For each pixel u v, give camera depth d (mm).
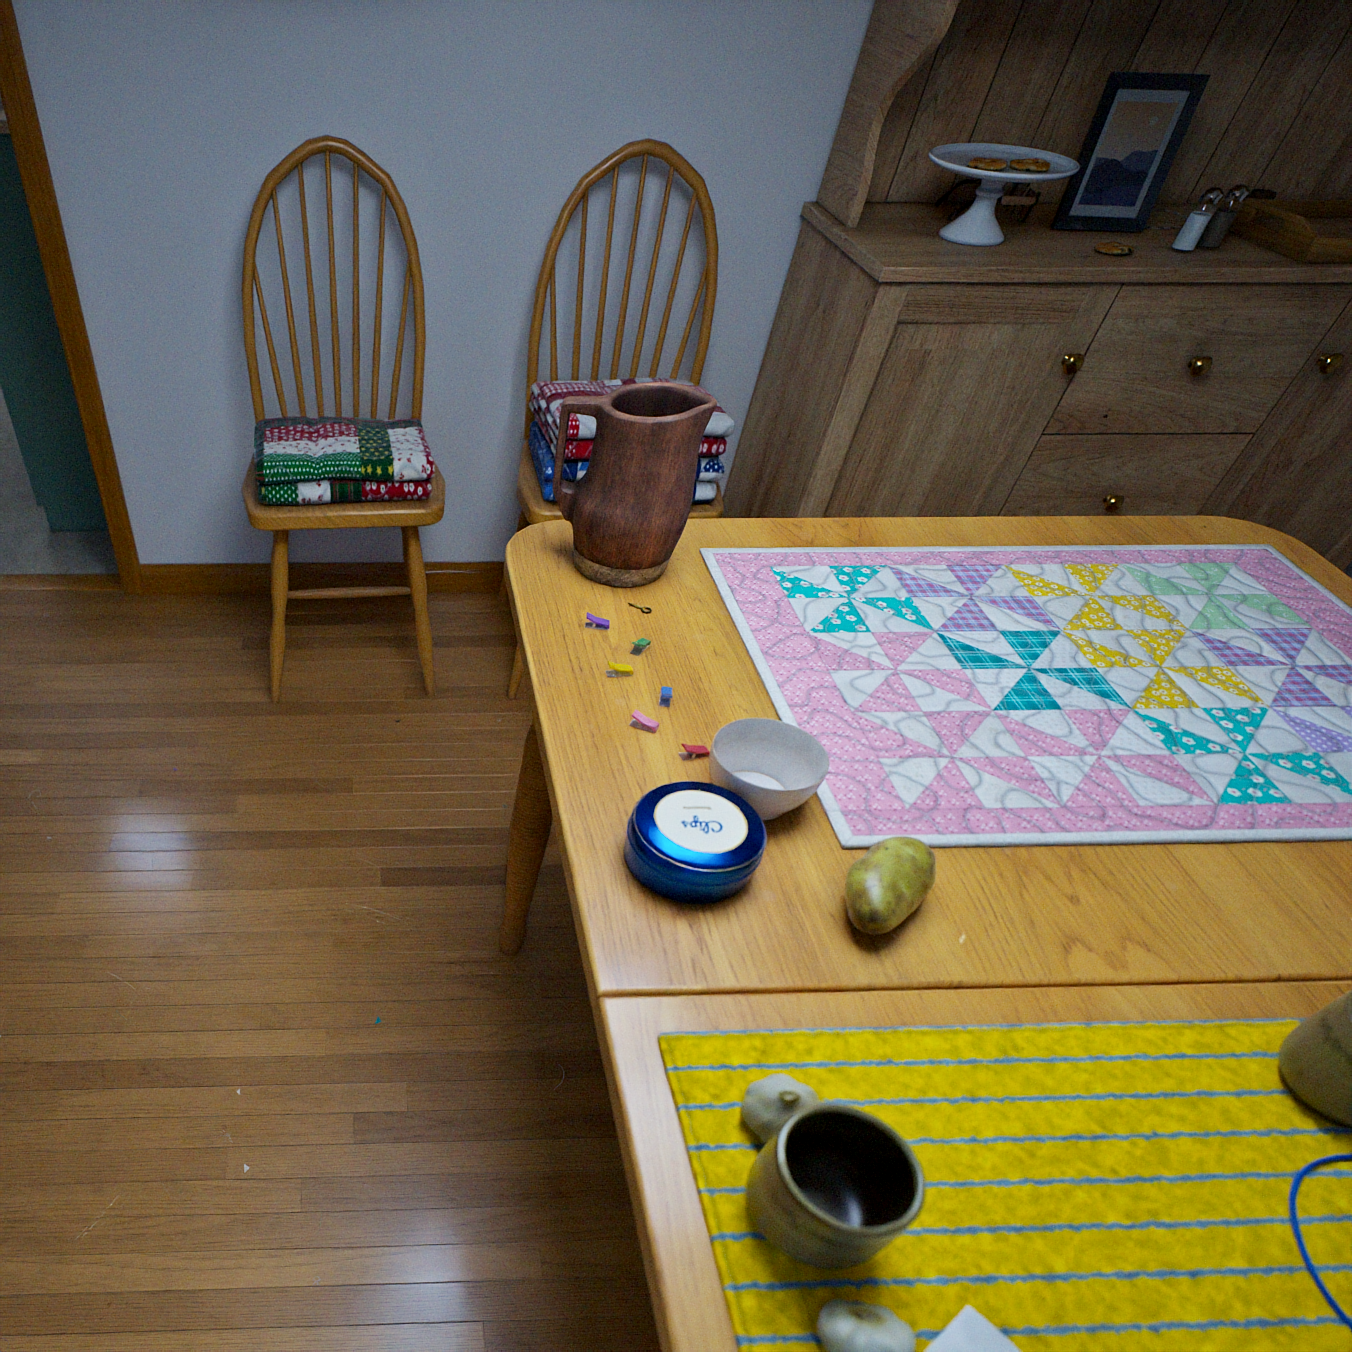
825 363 1753
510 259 1882
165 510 2268
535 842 1417
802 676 913
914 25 1470
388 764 2004
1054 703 889
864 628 970
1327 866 758
